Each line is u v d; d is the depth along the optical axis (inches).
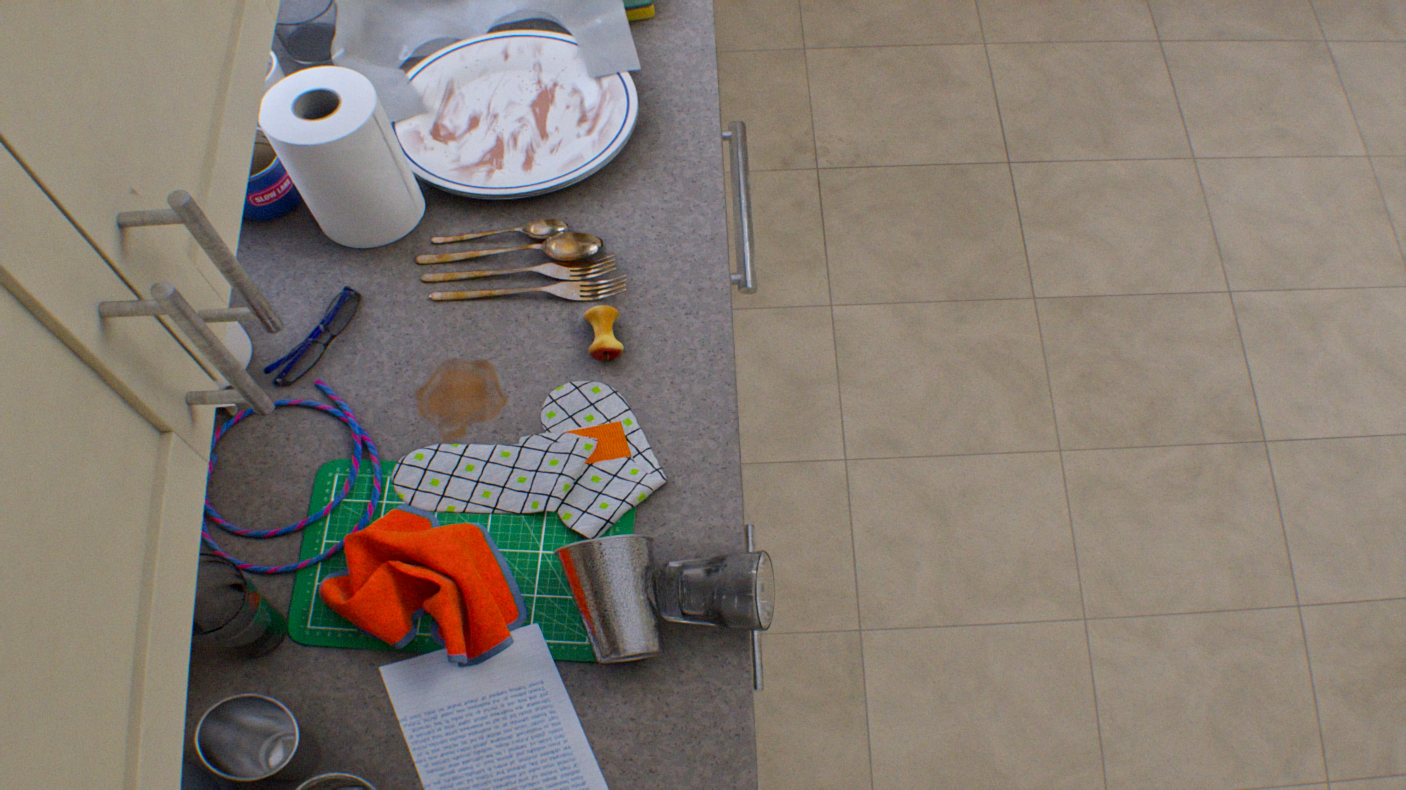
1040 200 103.48
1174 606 88.81
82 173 27.87
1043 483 93.20
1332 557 89.70
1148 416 95.06
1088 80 108.53
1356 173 103.57
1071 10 111.98
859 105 108.20
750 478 94.36
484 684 52.76
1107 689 86.55
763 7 113.31
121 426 30.09
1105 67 109.08
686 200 62.43
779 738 86.21
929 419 95.74
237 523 56.27
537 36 65.57
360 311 60.59
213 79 36.54
